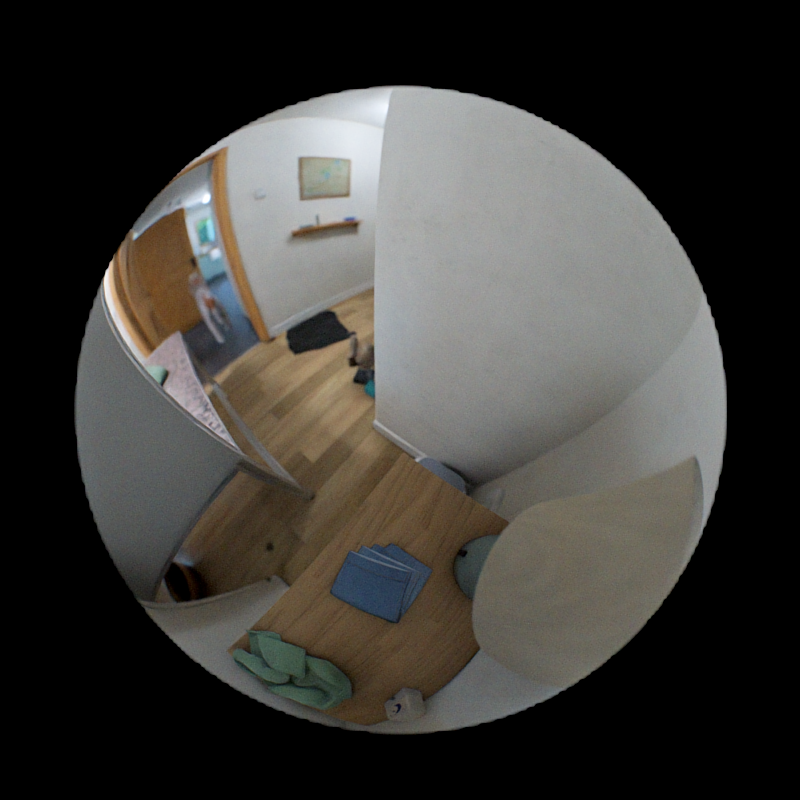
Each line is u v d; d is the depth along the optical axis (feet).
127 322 1.218
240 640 0.408
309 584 0.814
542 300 0.954
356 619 0.726
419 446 3.601
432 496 1.210
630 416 0.784
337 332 6.062
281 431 3.981
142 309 1.860
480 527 1.106
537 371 1.313
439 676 0.470
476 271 1.093
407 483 1.246
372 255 7.113
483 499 2.676
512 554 0.412
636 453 0.623
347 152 2.604
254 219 2.732
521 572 0.333
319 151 2.095
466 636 0.672
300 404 4.428
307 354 5.417
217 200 1.521
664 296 0.304
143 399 0.454
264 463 3.523
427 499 1.196
